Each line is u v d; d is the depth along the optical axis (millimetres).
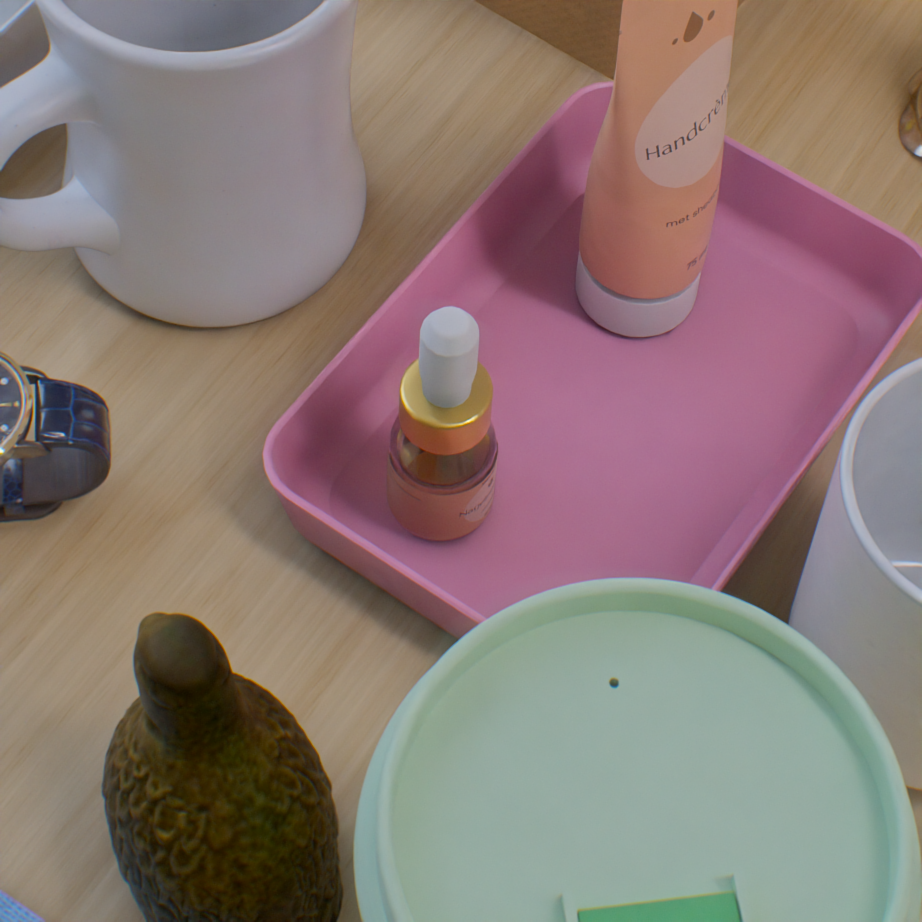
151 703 510
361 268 683
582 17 721
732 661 445
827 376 667
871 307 680
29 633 606
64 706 594
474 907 413
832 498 545
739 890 413
